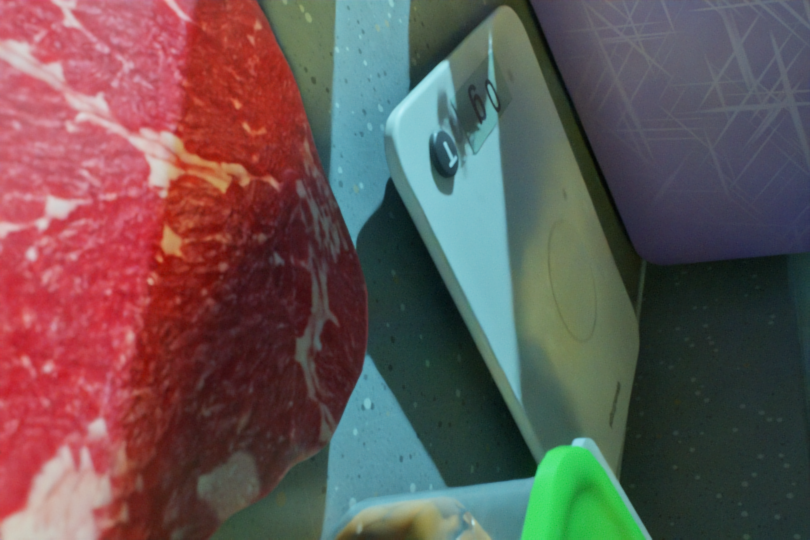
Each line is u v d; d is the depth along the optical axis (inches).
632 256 20.32
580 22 15.52
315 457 7.84
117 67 5.68
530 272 12.05
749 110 15.22
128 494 5.14
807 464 13.78
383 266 9.64
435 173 9.87
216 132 6.47
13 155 4.88
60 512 4.70
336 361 7.42
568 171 14.71
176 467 5.52
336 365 7.41
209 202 6.23
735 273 18.83
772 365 15.97
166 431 5.50
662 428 16.11
